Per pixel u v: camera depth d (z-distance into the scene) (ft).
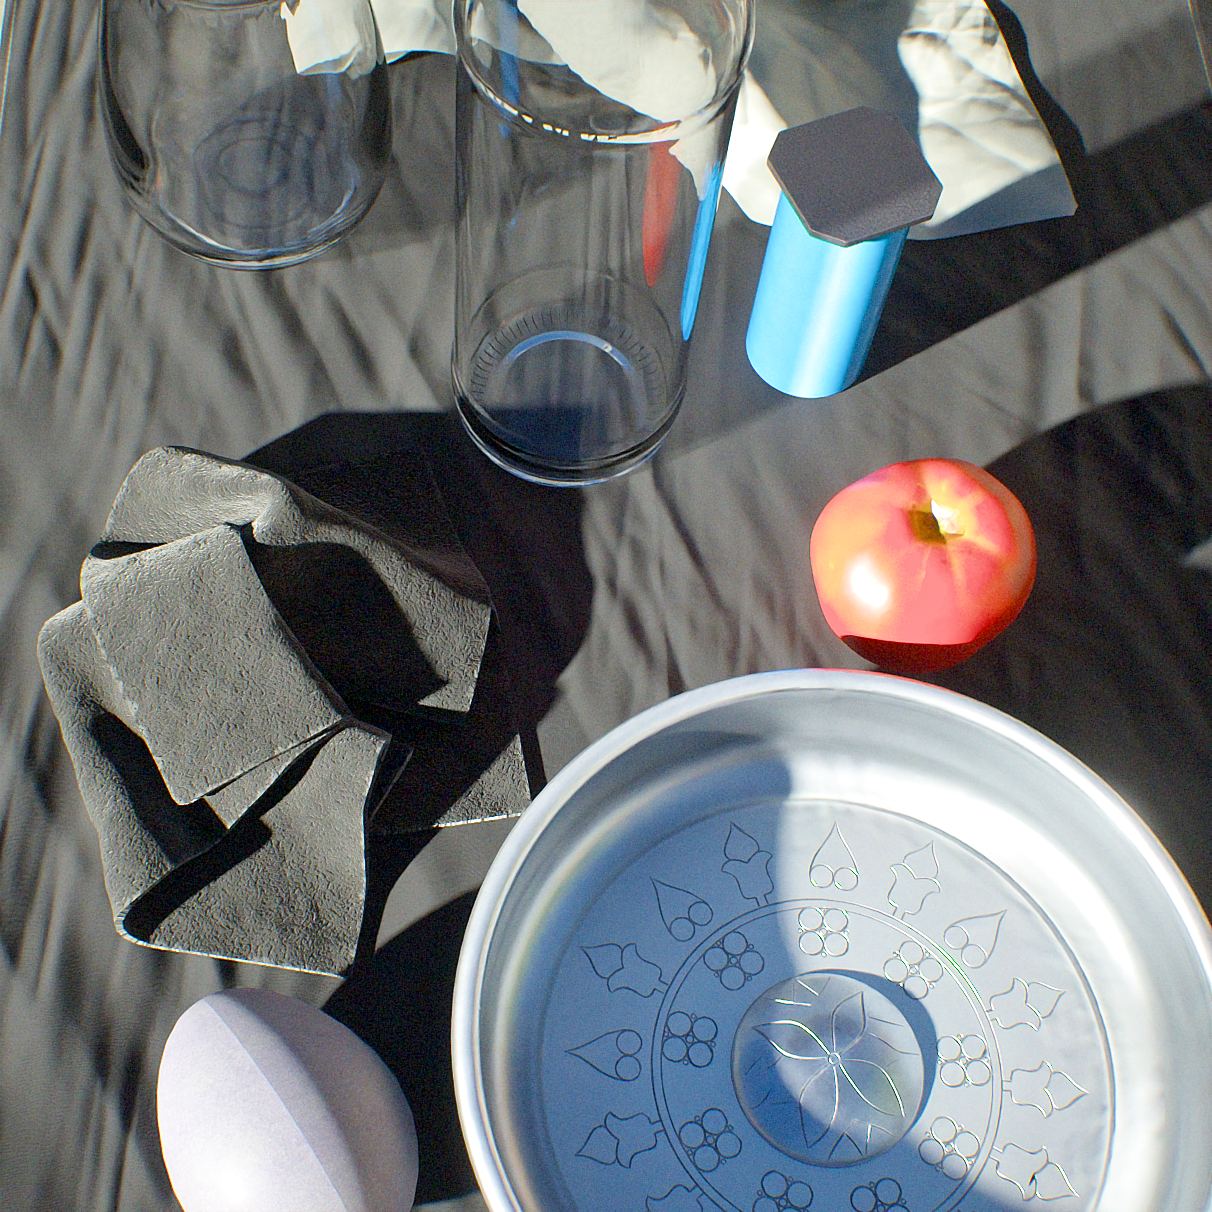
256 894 1.754
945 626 1.771
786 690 1.715
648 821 1.782
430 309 2.080
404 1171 1.518
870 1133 1.646
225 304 2.065
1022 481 2.028
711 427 2.033
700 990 1.709
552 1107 1.653
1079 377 2.096
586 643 1.905
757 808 1.794
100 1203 1.627
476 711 1.854
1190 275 2.172
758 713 1.745
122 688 1.766
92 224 2.102
